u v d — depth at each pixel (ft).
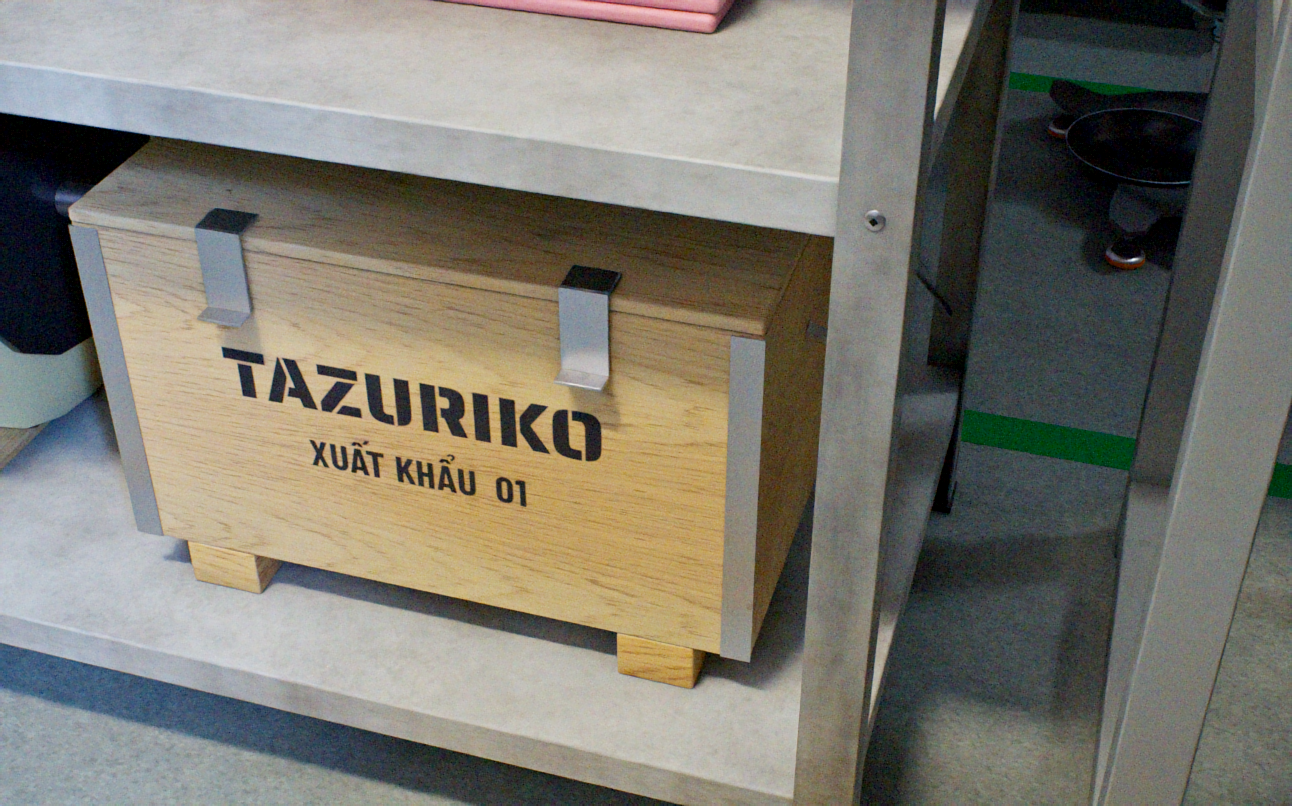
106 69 2.730
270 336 3.215
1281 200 2.278
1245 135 3.621
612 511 3.205
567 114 2.595
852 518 2.745
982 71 3.899
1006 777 3.745
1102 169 5.932
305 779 3.739
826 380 2.607
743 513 3.107
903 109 2.315
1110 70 6.840
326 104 2.624
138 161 3.343
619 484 3.161
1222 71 3.559
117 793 3.706
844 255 2.472
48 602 3.631
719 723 3.341
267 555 3.570
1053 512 4.510
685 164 2.481
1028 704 3.929
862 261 2.469
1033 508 4.524
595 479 3.172
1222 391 2.468
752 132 2.545
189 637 3.542
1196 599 2.691
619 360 2.997
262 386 3.296
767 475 3.152
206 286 3.178
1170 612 2.721
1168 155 6.021
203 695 3.951
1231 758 3.792
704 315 2.888
